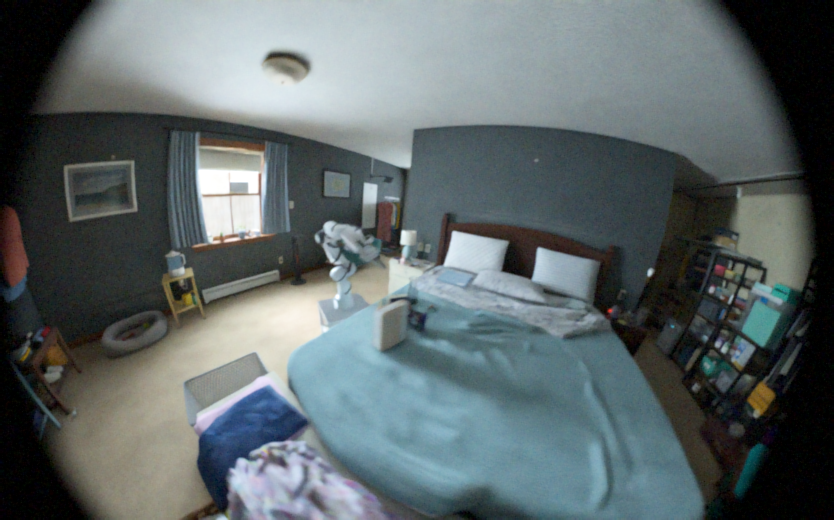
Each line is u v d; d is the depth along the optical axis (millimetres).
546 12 413
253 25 515
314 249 3482
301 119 1962
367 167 4140
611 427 431
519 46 684
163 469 349
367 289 3039
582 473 321
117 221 890
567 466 359
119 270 965
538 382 734
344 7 535
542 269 1749
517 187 1893
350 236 1097
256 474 253
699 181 966
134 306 1128
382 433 521
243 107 1412
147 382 731
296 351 833
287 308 2231
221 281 2116
